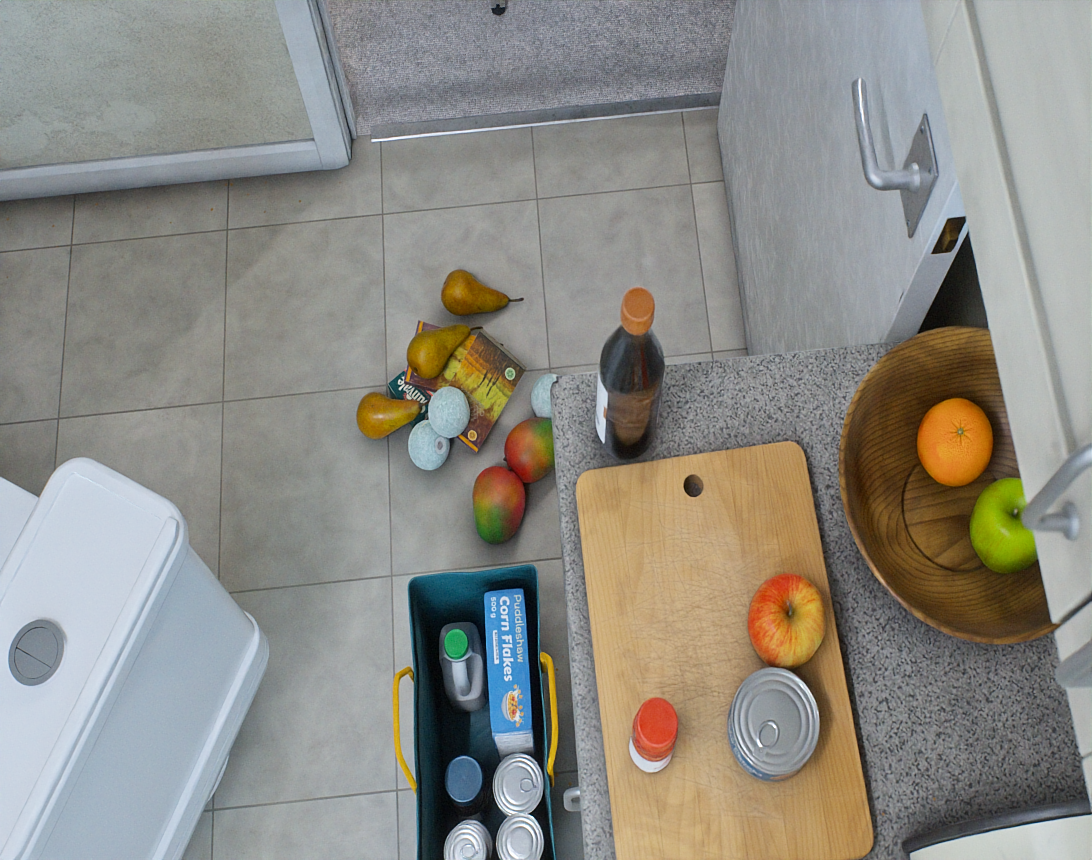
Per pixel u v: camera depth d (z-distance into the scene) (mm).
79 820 1353
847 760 1118
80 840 1372
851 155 1489
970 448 1155
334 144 2383
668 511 1202
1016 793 1125
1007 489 1143
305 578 2158
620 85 2504
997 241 713
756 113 2048
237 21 2098
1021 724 1146
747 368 1275
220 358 2307
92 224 2412
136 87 2214
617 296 2337
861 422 1183
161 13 2065
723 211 2397
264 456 2238
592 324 2318
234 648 1638
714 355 2291
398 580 2154
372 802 2025
